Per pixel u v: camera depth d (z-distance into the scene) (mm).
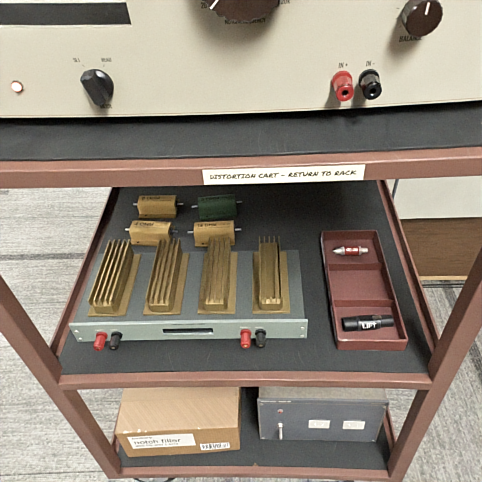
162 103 355
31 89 352
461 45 321
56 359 575
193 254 655
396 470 751
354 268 671
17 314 491
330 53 325
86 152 352
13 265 1378
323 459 799
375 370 564
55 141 365
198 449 804
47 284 1316
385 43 320
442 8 289
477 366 1068
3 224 1513
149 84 345
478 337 1120
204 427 748
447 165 330
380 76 336
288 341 599
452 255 1138
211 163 339
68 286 1306
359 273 670
